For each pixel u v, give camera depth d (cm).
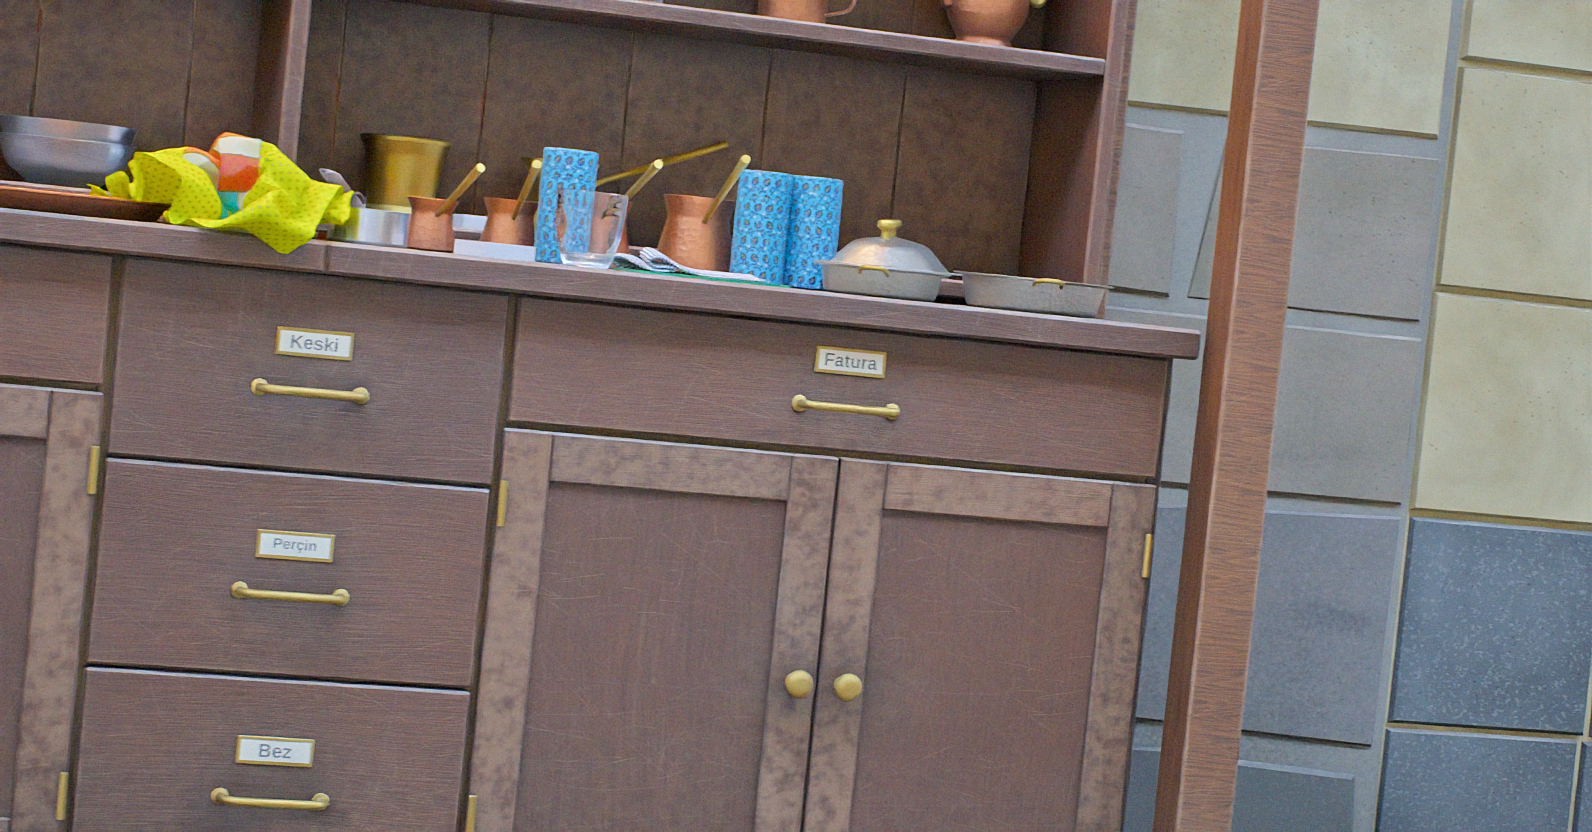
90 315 387.3
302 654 396.6
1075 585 423.5
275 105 427.3
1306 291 489.3
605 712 407.6
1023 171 474.7
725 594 410.8
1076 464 422.0
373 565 398.2
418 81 450.1
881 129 468.5
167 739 392.8
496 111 453.3
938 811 420.3
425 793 401.7
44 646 388.1
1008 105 473.4
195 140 442.5
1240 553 420.5
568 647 405.8
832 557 414.0
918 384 415.6
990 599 420.4
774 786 413.6
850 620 415.0
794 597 412.8
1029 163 475.0
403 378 397.8
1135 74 479.5
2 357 384.8
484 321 400.0
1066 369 420.9
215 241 388.1
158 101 440.9
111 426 388.7
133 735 391.7
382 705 399.6
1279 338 420.1
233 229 396.3
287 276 393.3
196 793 394.1
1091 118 455.6
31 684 388.0
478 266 396.8
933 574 418.1
